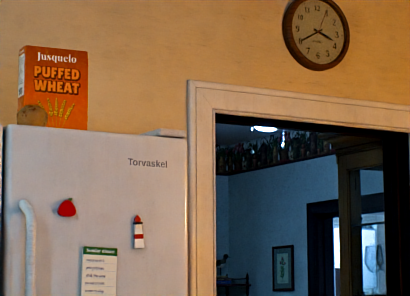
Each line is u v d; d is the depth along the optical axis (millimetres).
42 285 2715
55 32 3731
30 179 2735
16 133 2731
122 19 3868
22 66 3168
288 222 8909
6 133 2730
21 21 3673
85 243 2787
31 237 2648
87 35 3791
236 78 4080
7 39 3640
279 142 9100
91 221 2804
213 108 3994
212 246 3913
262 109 4098
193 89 3953
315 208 8577
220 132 9091
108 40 3830
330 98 4262
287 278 8840
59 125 3171
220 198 9685
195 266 3864
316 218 8582
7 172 2712
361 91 4373
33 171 2741
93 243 2799
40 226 2732
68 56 3211
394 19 4510
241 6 4133
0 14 3639
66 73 3201
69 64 3209
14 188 2710
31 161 2742
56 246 2747
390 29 4492
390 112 4409
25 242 2707
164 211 2914
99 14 3825
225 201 9707
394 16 4512
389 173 4542
